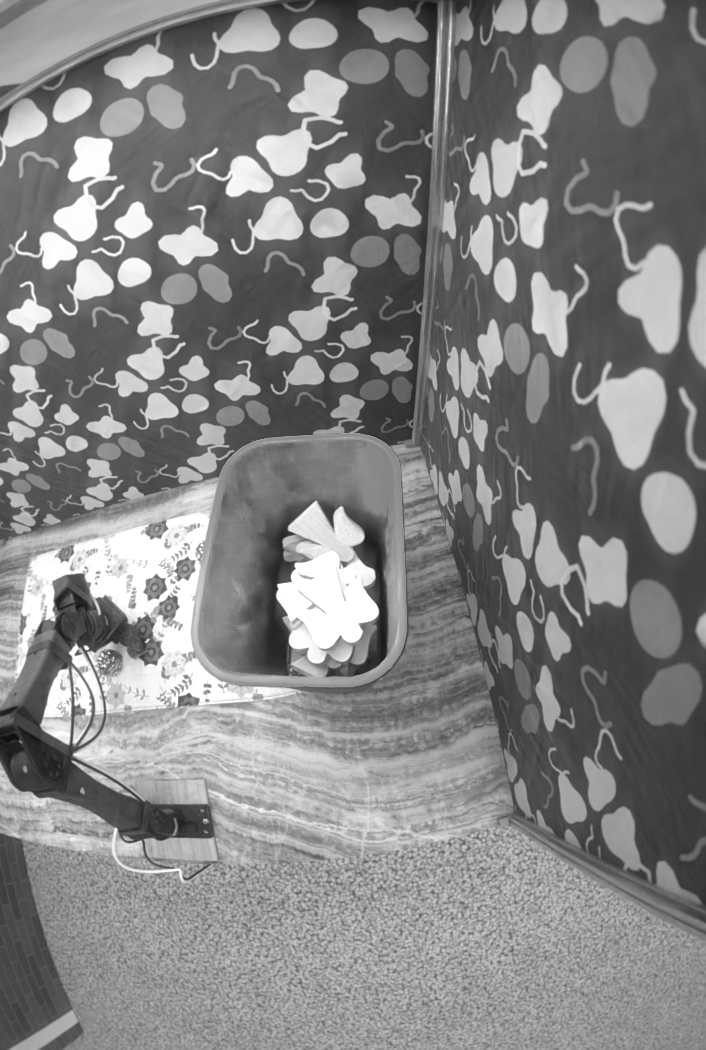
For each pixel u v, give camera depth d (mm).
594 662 360
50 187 226
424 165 364
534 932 1088
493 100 189
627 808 297
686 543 215
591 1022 805
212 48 127
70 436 696
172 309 522
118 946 1004
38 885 1073
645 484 247
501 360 433
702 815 193
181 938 1071
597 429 290
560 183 196
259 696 763
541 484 417
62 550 911
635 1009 790
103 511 958
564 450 352
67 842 604
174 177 306
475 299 447
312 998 978
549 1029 826
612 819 323
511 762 661
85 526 941
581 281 238
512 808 664
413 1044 853
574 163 167
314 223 443
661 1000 779
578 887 1157
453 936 1110
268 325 612
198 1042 792
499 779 690
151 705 751
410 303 619
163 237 393
